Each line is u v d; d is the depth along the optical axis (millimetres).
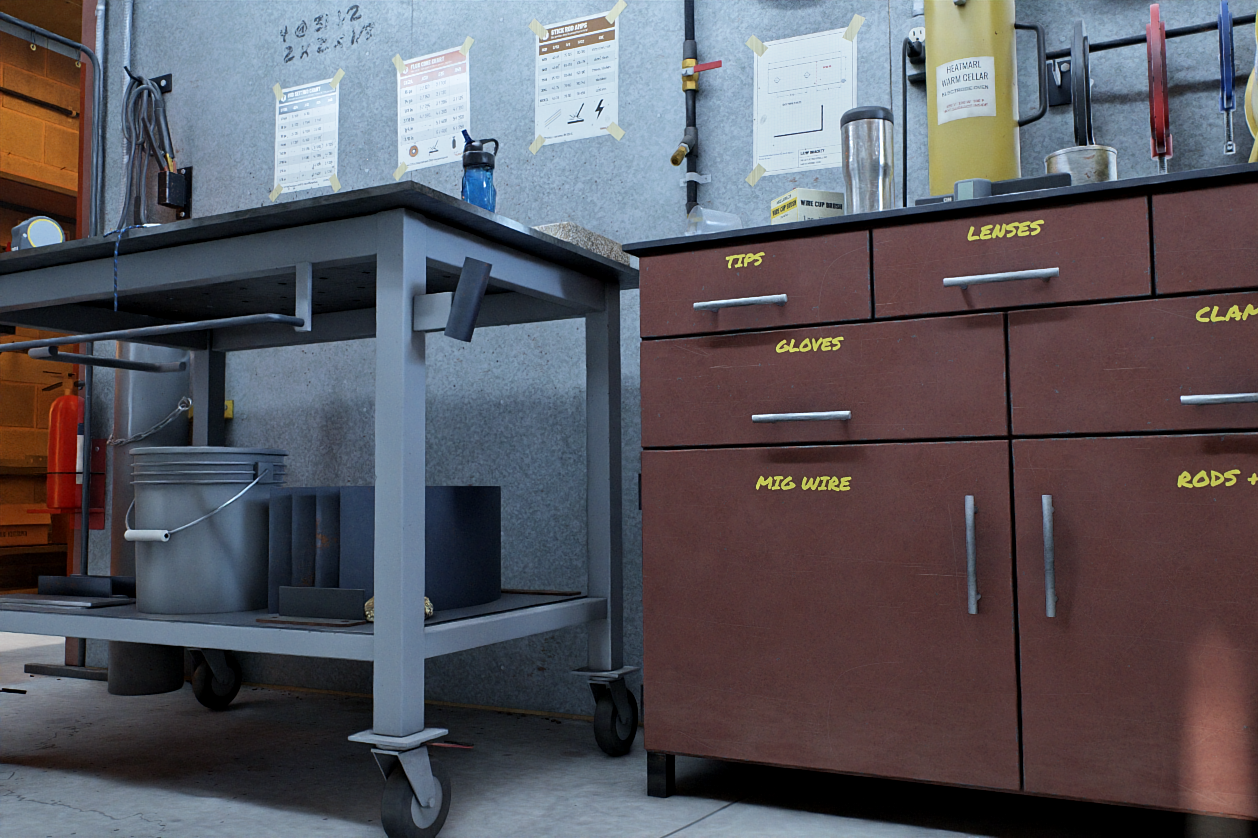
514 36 2515
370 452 2641
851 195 1660
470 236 1641
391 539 1470
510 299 2122
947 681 1518
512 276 1739
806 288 1648
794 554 1632
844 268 1622
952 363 1541
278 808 1692
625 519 2307
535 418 2427
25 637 3822
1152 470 1414
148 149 3019
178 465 1744
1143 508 1417
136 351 2730
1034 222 1500
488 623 1641
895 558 1562
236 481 1764
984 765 1489
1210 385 1389
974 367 1526
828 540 1609
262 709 2483
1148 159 1877
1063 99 1944
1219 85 1833
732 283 1705
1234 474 1371
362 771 1915
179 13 3055
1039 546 1473
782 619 1634
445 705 2491
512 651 2419
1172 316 1414
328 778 1869
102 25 3180
